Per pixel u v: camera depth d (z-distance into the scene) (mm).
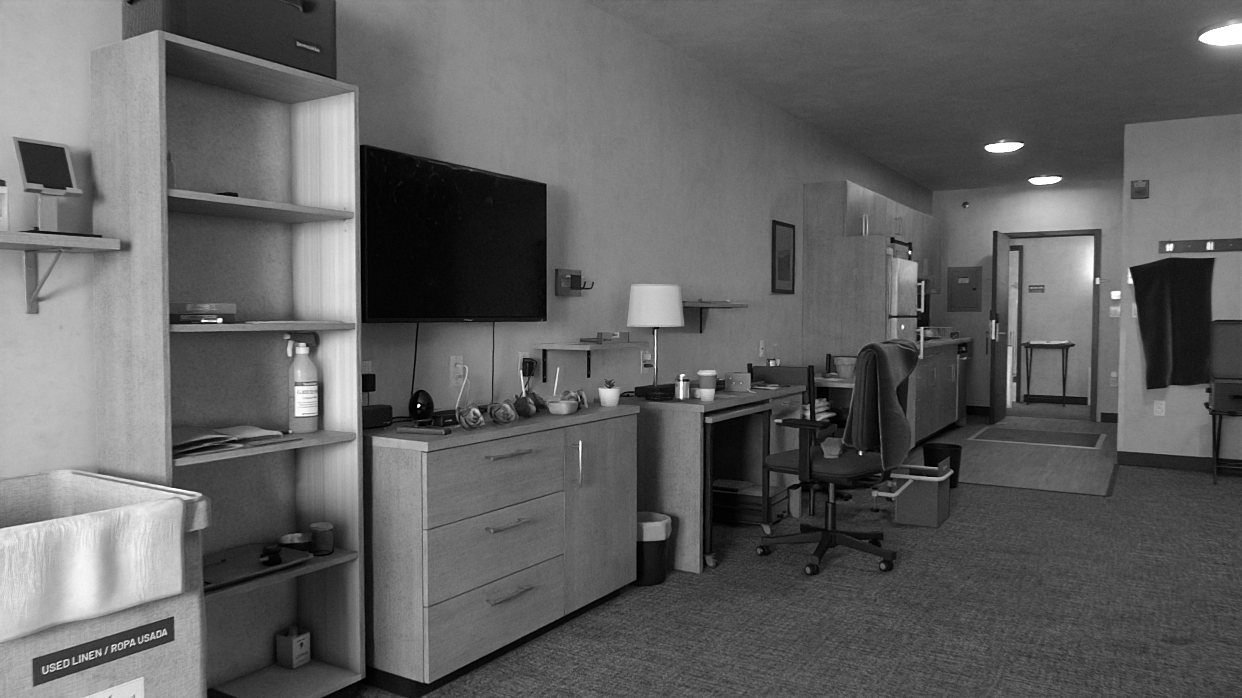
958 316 10130
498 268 3326
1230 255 6285
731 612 3360
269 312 2599
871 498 5459
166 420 2041
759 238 5850
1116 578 3787
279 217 2491
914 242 8150
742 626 3209
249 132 2527
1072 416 9911
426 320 3008
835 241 6421
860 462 3879
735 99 5476
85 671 1585
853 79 5380
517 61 3627
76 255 2164
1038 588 3651
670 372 4825
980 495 5549
